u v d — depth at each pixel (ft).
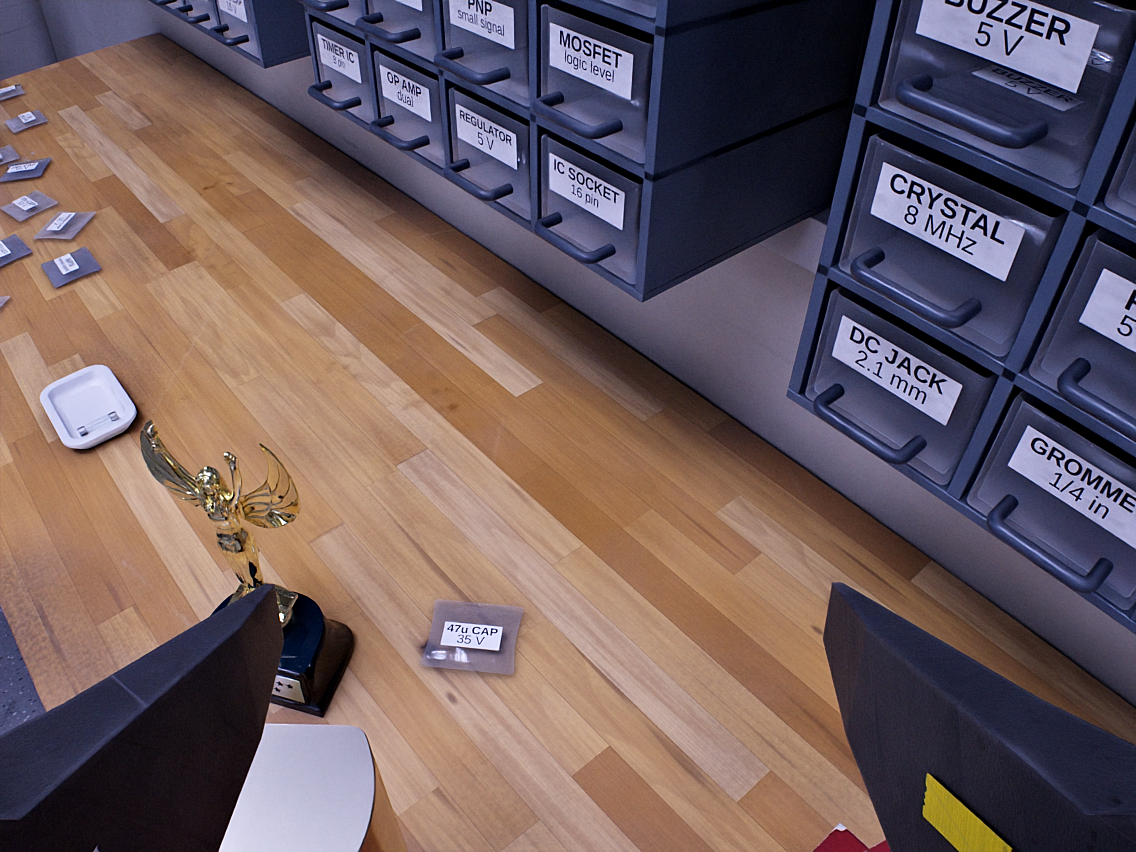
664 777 1.506
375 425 2.138
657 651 1.692
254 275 2.608
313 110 3.255
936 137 0.874
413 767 1.512
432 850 1.406
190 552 1.845
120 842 0.271
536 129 1.396
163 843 0.297
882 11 0.851
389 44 1.618
